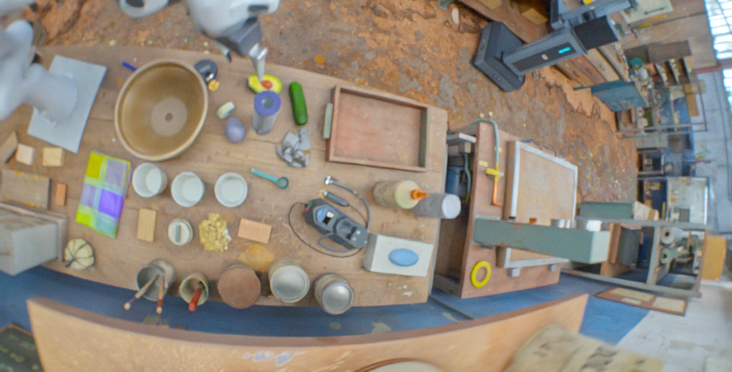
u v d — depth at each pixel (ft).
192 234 2.438
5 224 0.978
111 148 2.107
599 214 8.853
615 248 5.124
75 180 1.911
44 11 2.675
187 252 2.464
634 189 14.367
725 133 8.342
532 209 4.230
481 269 3.983
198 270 2.506
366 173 3.237
